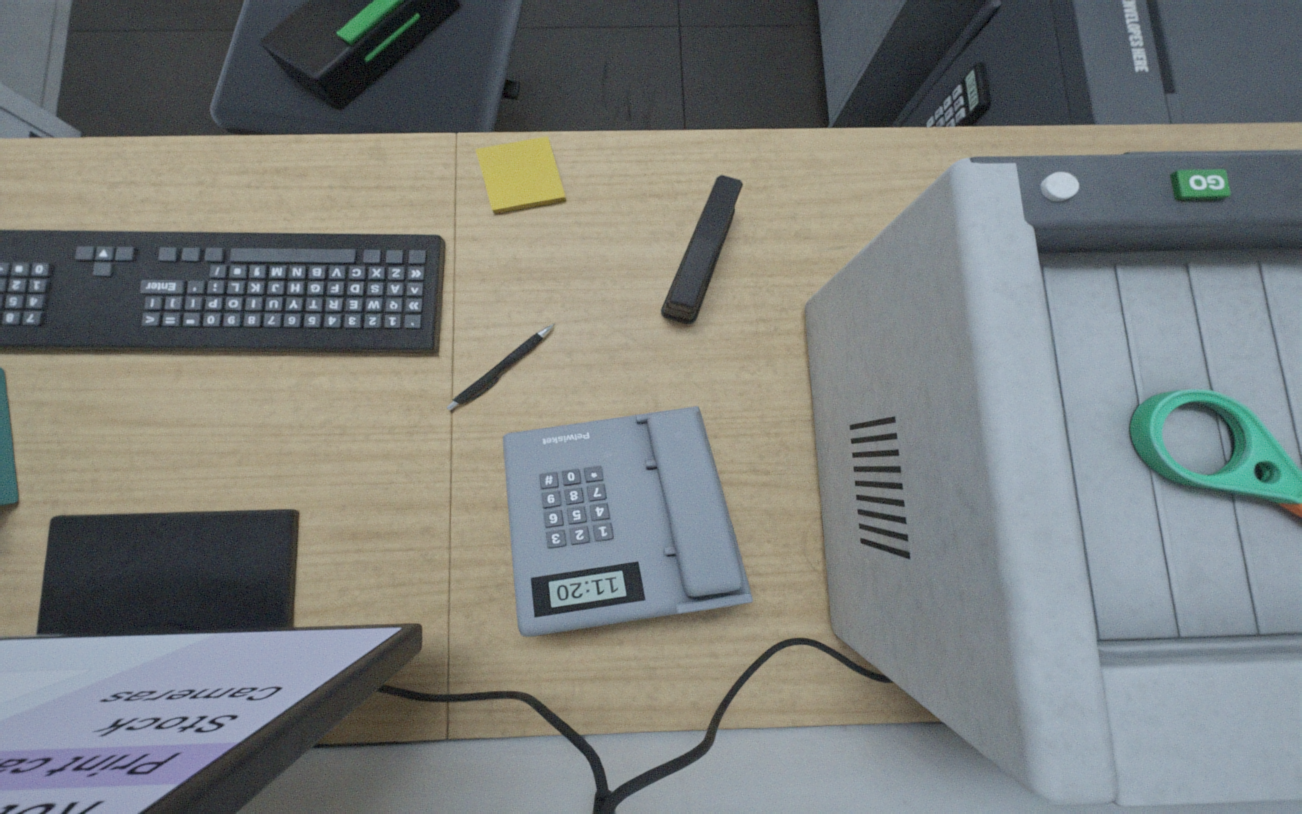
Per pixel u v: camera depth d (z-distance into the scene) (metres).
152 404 0.490
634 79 1.381
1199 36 0.694
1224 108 0.679
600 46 1.393
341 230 0.518
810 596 0.476
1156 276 0.297
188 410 0.490
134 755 0.196
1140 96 0.679
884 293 0.347
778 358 0.507
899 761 0.412
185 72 1.361
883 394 0.353
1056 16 0.728
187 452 0.485
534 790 0.386
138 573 0.456
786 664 0.467
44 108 1.340
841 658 0.462
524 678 0.462
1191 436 0.284
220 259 0.491
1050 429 0.248
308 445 0.487
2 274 0.485
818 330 0.468
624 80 1.380
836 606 0.447
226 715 0.227
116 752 0.199
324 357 0.500
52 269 0.490
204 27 1.381
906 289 0.320
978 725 0.266
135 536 0.461
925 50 1.022
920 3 0.917
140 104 1.346
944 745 0.433
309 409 0.492
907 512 0.327
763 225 0.527
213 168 0.525
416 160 0.530
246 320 0.483
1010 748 0.243
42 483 0.478
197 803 0.174
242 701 0.241
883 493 0.358
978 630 0.263
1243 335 0.293
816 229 0.527
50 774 0.185
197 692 0.253
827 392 0.452
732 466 0.492
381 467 0.486
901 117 1.135
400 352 0.496
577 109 1.366
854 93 1.136
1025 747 0.235
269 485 0.482
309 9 0.788
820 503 0.488
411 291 0.489
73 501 0.477
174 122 1.340
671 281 0.517
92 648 0.323
